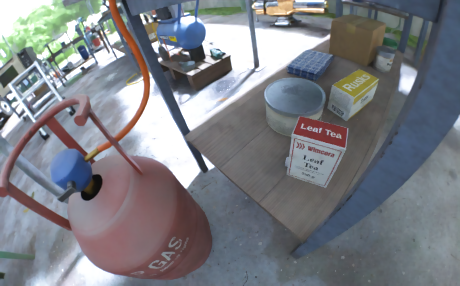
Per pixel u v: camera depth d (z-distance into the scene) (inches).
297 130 13.68
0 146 11.41
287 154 19.73
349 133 19.57
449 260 9.81
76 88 95.41
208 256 22.36
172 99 21.31
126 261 9.96
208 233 19.56
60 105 10.03
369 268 15.55
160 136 42.40
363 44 26.68
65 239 26.49
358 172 15.97
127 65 92.50
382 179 4.22
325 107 23.49
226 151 21.89
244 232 24.02
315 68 28.32
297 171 16.54
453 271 8.34
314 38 67.35
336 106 21.43
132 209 10.77
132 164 11.79
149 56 16.93
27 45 323.05
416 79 2.68
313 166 14.76
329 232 8.72
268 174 18.56
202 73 51.61
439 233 13.37
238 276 19.80
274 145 20.99
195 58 53.80
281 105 19.77
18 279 18.24
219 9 166.96
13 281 17.50
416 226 16.13
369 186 4.80
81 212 10.10
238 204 27.29
